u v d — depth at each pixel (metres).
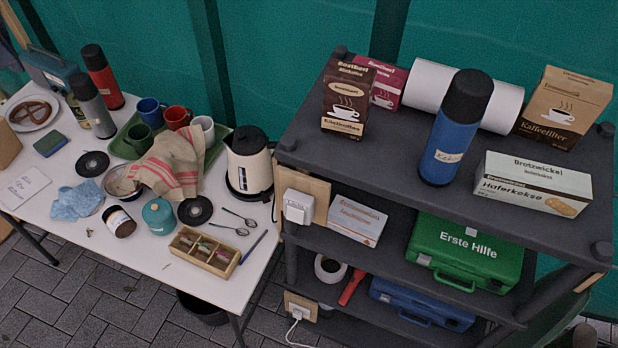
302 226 1.300
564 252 0.855
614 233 1.524
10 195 1.470
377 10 1.247
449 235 1.180
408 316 1.536
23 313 2.001
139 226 1.420
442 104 0.786
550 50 1.156
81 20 1.828
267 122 1.835
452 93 0.747
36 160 1.561
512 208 0.906
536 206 0.896
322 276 1.568
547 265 1.806
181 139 1.482
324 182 0.986
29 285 2.082
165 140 1.469
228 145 1.403
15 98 1.731
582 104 0.893
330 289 1.585
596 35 1.070
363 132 0.981
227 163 1.440
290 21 1.386
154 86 1.924
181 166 1.421
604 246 0.838
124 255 1.361
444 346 1.480
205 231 1.416
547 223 0.888
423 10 1.200
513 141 1.010
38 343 1.928
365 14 1.275
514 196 0.892
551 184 0.851
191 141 1.511
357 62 1.040
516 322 1.151
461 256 1.146
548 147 1.003
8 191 1.479
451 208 0.902
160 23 1.621
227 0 1.459
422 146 0.995
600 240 0.846
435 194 0.921
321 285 1.593
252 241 1.400
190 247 1.363
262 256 1.371
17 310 2.008
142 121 1.625
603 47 1.087
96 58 1.512
